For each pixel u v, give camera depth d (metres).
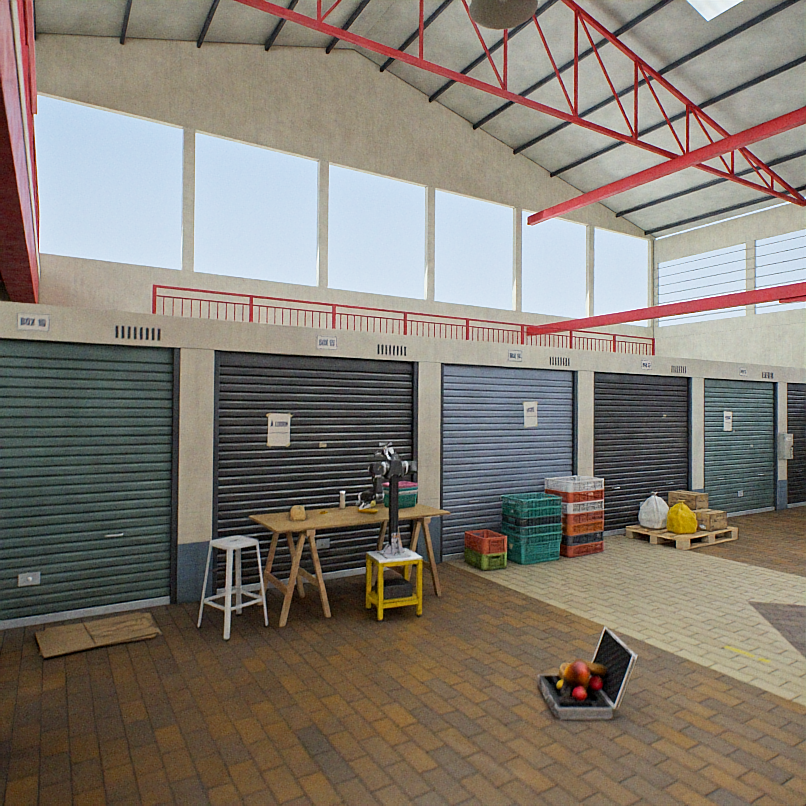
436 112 15.522
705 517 7.349
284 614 4.433
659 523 7.400
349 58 14.219
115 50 11.580
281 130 13.323
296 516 4.715
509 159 16.816
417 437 6.157
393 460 4.707
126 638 4.109
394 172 14.846
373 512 5.043
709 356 18.357
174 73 12.145
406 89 15.048
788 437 9.799
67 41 11.156
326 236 13.873
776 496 9.796
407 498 5.380
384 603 4.557
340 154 14.076
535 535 6.276
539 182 17.411
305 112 13.624
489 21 4.655
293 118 13.472
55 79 11.050
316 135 13.761
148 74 11.888
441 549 6.303
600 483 6.899
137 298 11.752
